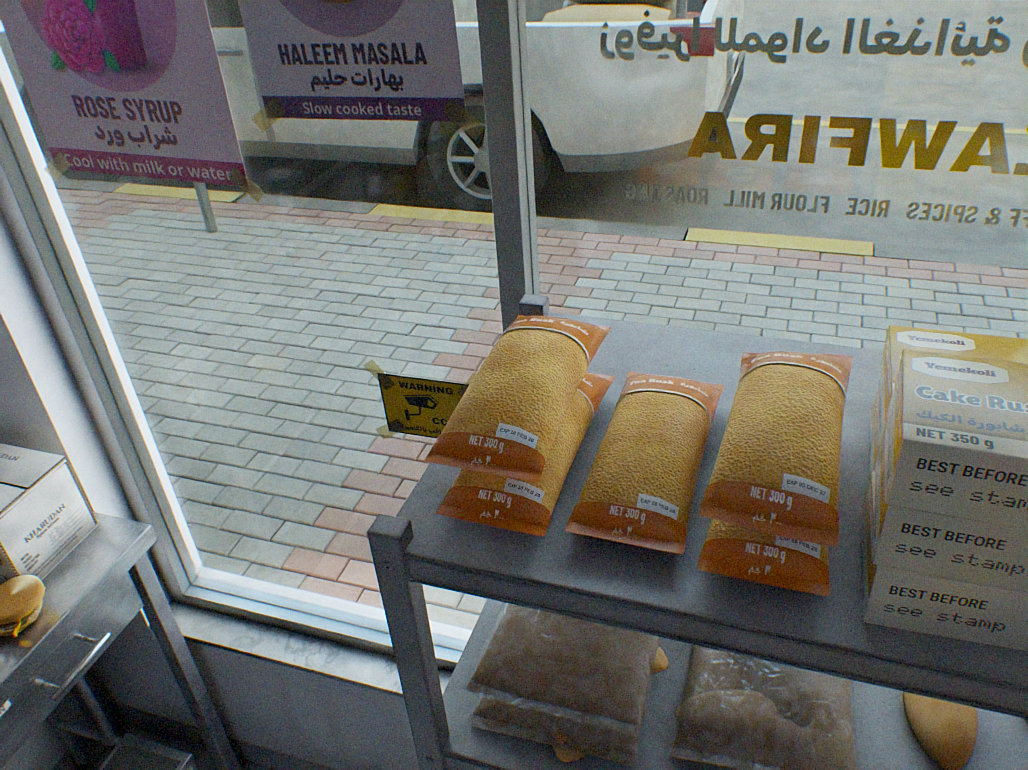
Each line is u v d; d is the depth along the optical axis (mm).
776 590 682
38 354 1531
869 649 631
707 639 679
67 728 2015
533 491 738
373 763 1936
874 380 907
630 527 713
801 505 628
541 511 731
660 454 744
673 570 706
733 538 679
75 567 1531
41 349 1536
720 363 951
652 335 1008
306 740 1979
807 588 655
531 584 707
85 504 1581
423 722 888
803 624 653
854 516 744
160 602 1701
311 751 2002
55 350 1565
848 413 864
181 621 1917
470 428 716
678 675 975
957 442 550
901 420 579
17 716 1413
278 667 1827
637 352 980
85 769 2130
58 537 1531
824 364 747
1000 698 614
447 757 914
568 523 727
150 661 2008
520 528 728
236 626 1895
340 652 1819
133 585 1633
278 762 2093
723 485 646
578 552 730
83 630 1526
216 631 1887
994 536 574
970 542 584
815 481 635
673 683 967
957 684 619
